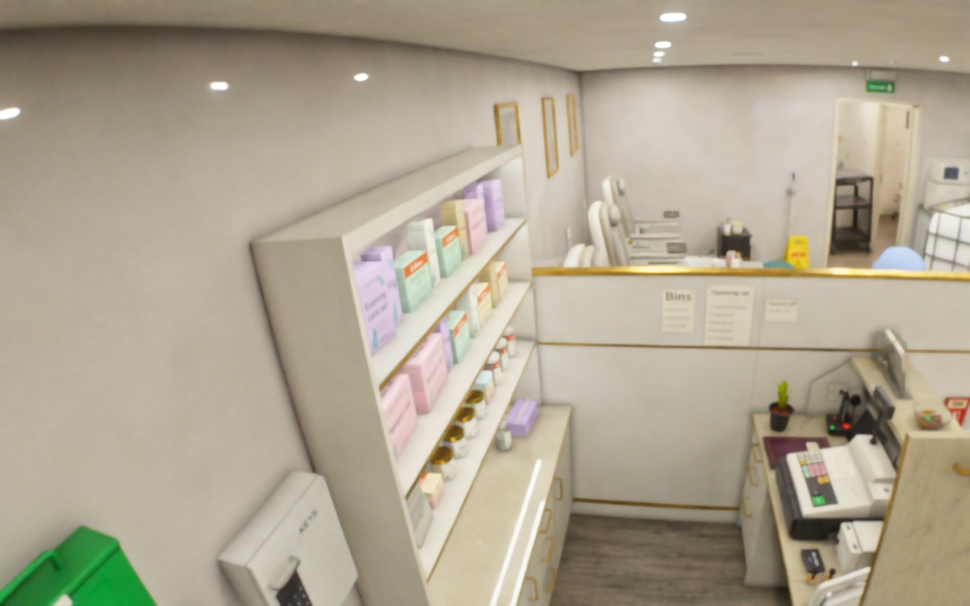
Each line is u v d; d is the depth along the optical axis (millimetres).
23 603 499
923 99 4894
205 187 897
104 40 656
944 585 940
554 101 4180
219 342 949
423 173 1664
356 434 1158
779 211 5867
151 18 688
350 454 1190
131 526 738
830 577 1541
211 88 887
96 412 690
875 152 6286
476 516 2076
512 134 2971
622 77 5717
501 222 2249
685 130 5784
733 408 2532
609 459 2837
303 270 1014
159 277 808
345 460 1203
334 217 1147
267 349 1085
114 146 702
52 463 613
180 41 800
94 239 683
